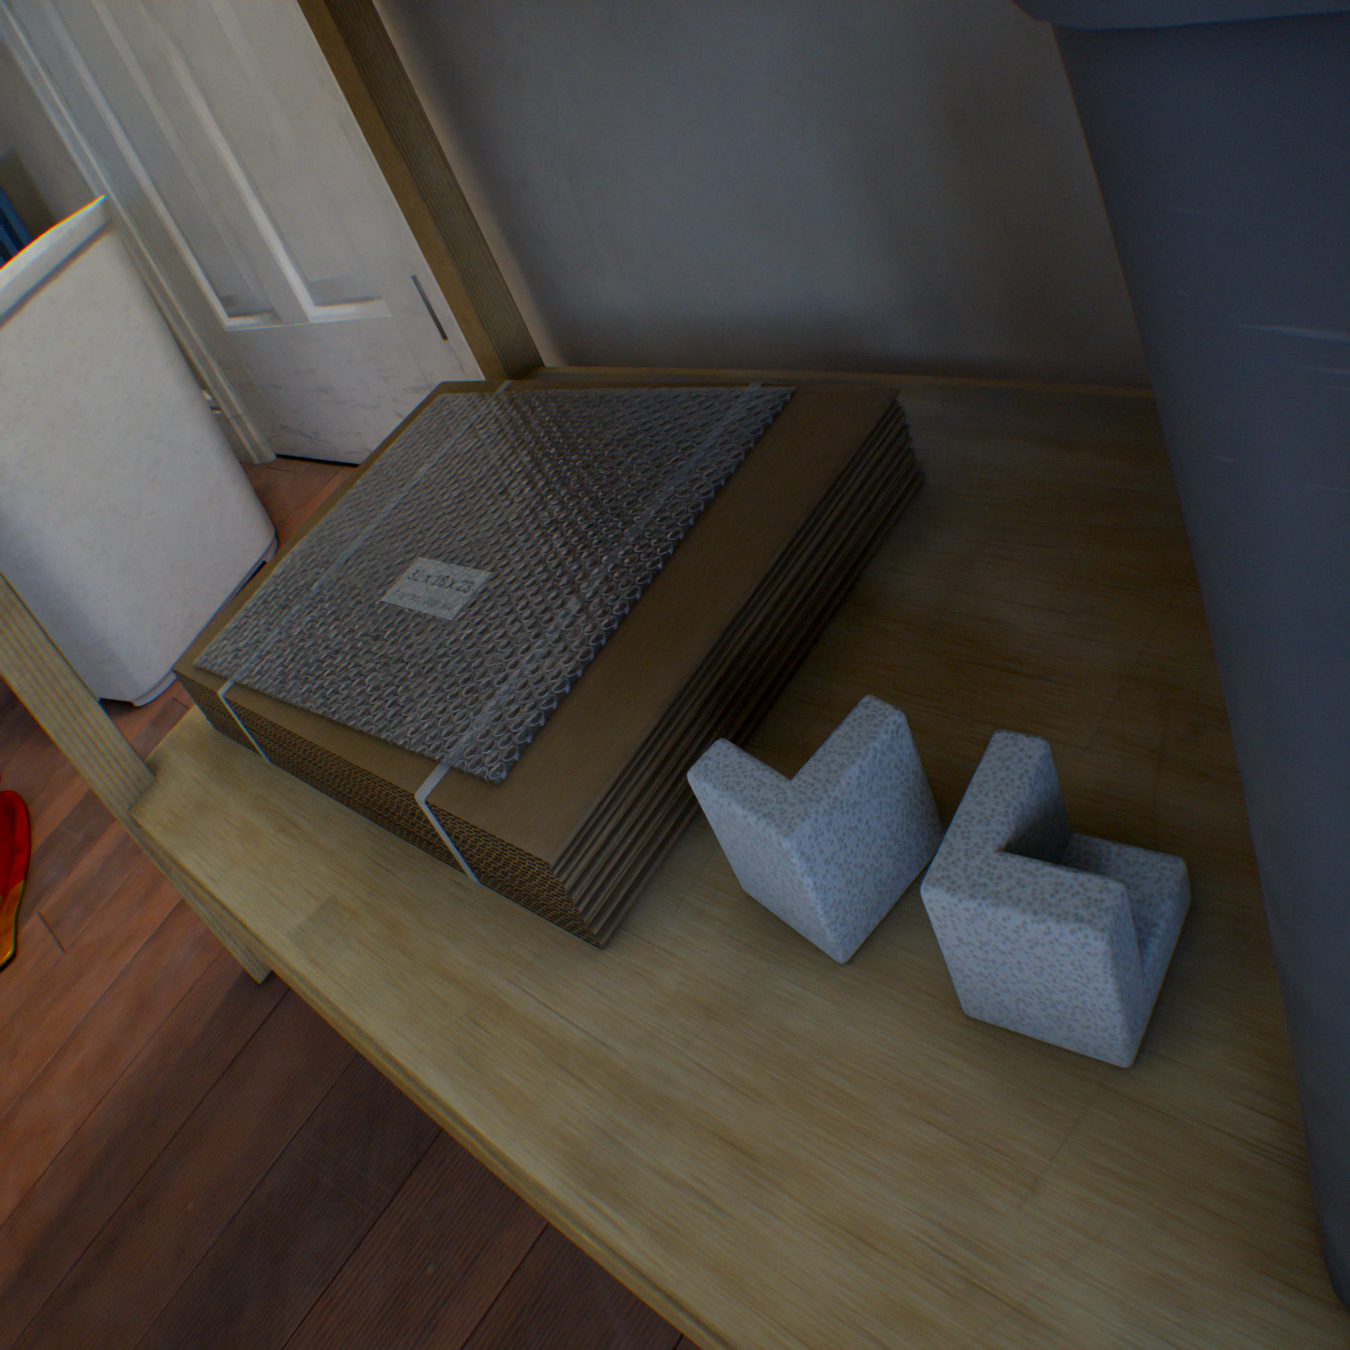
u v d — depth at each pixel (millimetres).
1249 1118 383
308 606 841
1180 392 158
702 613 616
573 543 724
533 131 983
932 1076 453
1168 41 121
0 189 1779
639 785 575
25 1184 972
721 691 608
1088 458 664
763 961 529
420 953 634
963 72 684
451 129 1054
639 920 580
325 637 794
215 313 1728
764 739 628
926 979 484
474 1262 728
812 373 873
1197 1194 375
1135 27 118
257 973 1010
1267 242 128
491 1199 757
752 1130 473
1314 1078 251
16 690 826
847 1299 407
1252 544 162
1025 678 573
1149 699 528
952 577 648
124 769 897
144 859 1257
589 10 848
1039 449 690
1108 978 385
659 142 895
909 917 510
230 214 1475
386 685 712
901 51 703
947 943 432
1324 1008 226
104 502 1428
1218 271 136
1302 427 142
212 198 1502
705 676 600
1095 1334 360
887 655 629
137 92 1435
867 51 719
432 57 1003
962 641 610
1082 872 394
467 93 1005
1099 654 561
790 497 652
